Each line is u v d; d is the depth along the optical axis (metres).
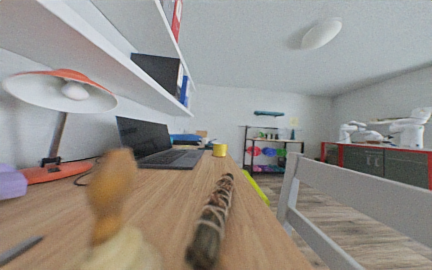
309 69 1.354
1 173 0.157
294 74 1.480
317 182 0.206
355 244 0.610
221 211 0.134
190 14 0.795
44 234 0.113
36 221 0.127
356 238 0.647
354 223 0.764
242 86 1.940
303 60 1.202
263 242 0.117
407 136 0.929
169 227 0.129
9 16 0.155
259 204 0.181
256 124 1.995
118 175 0.066
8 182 0.158
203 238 0.098
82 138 0.379
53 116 0.306
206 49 1.122
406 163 1.086
